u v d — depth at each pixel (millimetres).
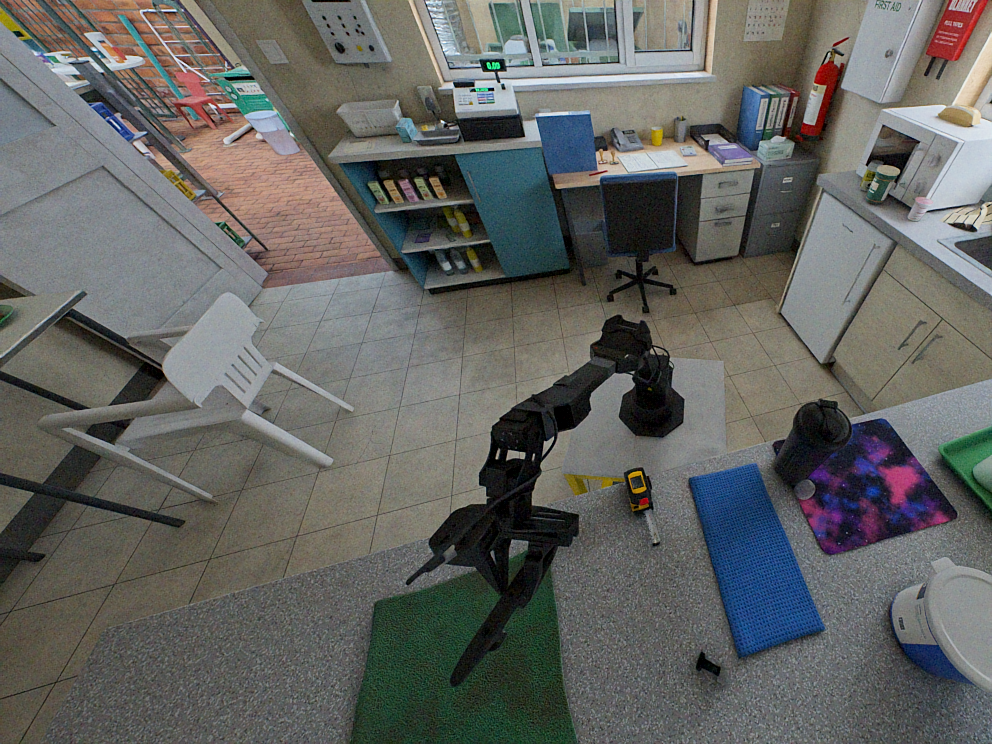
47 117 1642
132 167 1950
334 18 1681
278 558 1442
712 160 2305
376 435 1812
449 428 1846
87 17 4225
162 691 504
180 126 4736
